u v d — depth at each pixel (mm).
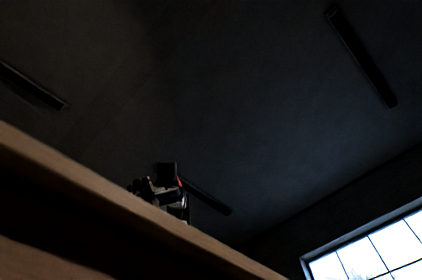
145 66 2284
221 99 2503
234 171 3064
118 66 2274
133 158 2893
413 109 2647
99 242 344
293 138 2810
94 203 350
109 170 2984
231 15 2064
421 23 2150
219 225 3666
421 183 2687
